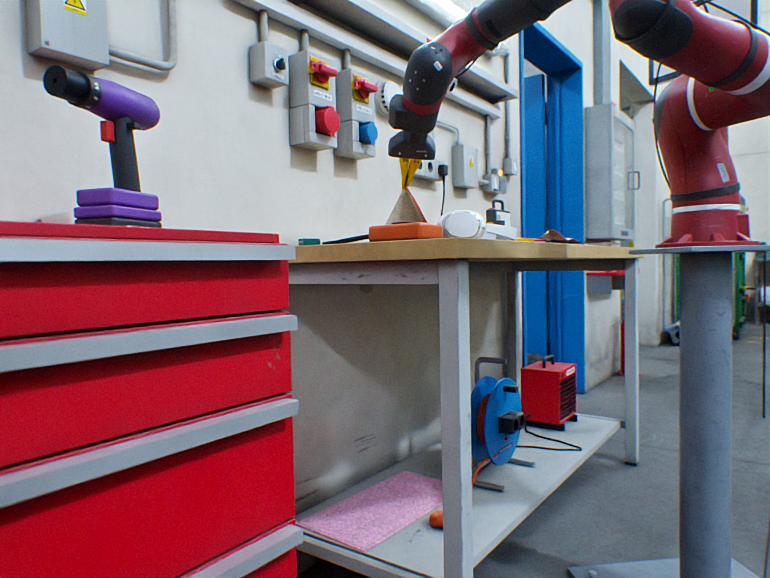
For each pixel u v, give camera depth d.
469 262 2.278
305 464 1.598
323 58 1.535
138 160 1.187
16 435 0.545
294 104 1.523
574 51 3.489
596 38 3.797
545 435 2.208
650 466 2.350
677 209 1.310
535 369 2.299
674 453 2.502
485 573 1.564
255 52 1.407
